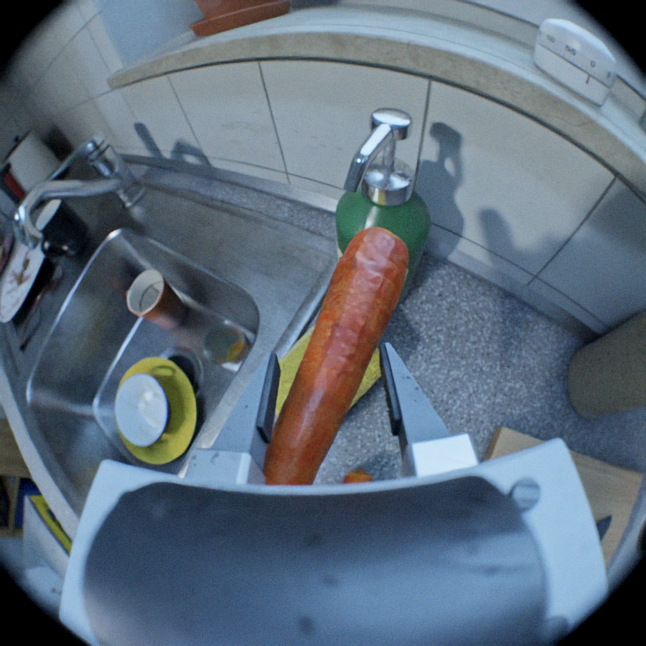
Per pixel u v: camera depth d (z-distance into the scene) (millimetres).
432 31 117
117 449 406
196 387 445
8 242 481
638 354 119
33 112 427
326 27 124
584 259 173
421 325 272
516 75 87
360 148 116
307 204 339
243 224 341
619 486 144
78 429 359
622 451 172
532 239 202
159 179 417
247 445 70
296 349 233
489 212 212
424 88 146
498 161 164
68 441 307
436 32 116
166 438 410
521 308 264
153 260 450
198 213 361
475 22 159
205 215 357
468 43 106
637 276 132
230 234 337
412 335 269
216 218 351
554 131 112
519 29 132
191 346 475
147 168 442
